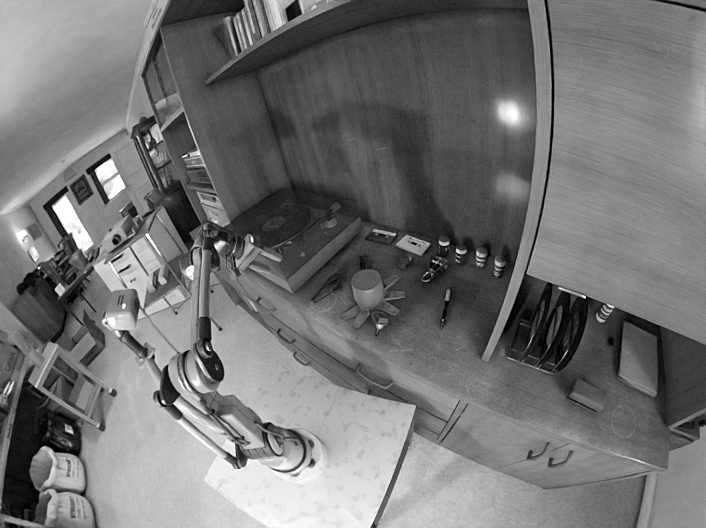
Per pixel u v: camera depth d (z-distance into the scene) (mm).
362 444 505
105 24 605
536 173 225
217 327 1698
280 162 1095
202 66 645
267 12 416
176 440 1053
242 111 860
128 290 400
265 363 1451
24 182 1645
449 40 402
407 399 663
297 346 1140
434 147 636
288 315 872
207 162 832
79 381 1063
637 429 202
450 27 375
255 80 839
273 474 463
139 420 1147
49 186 3091
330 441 523
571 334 365
